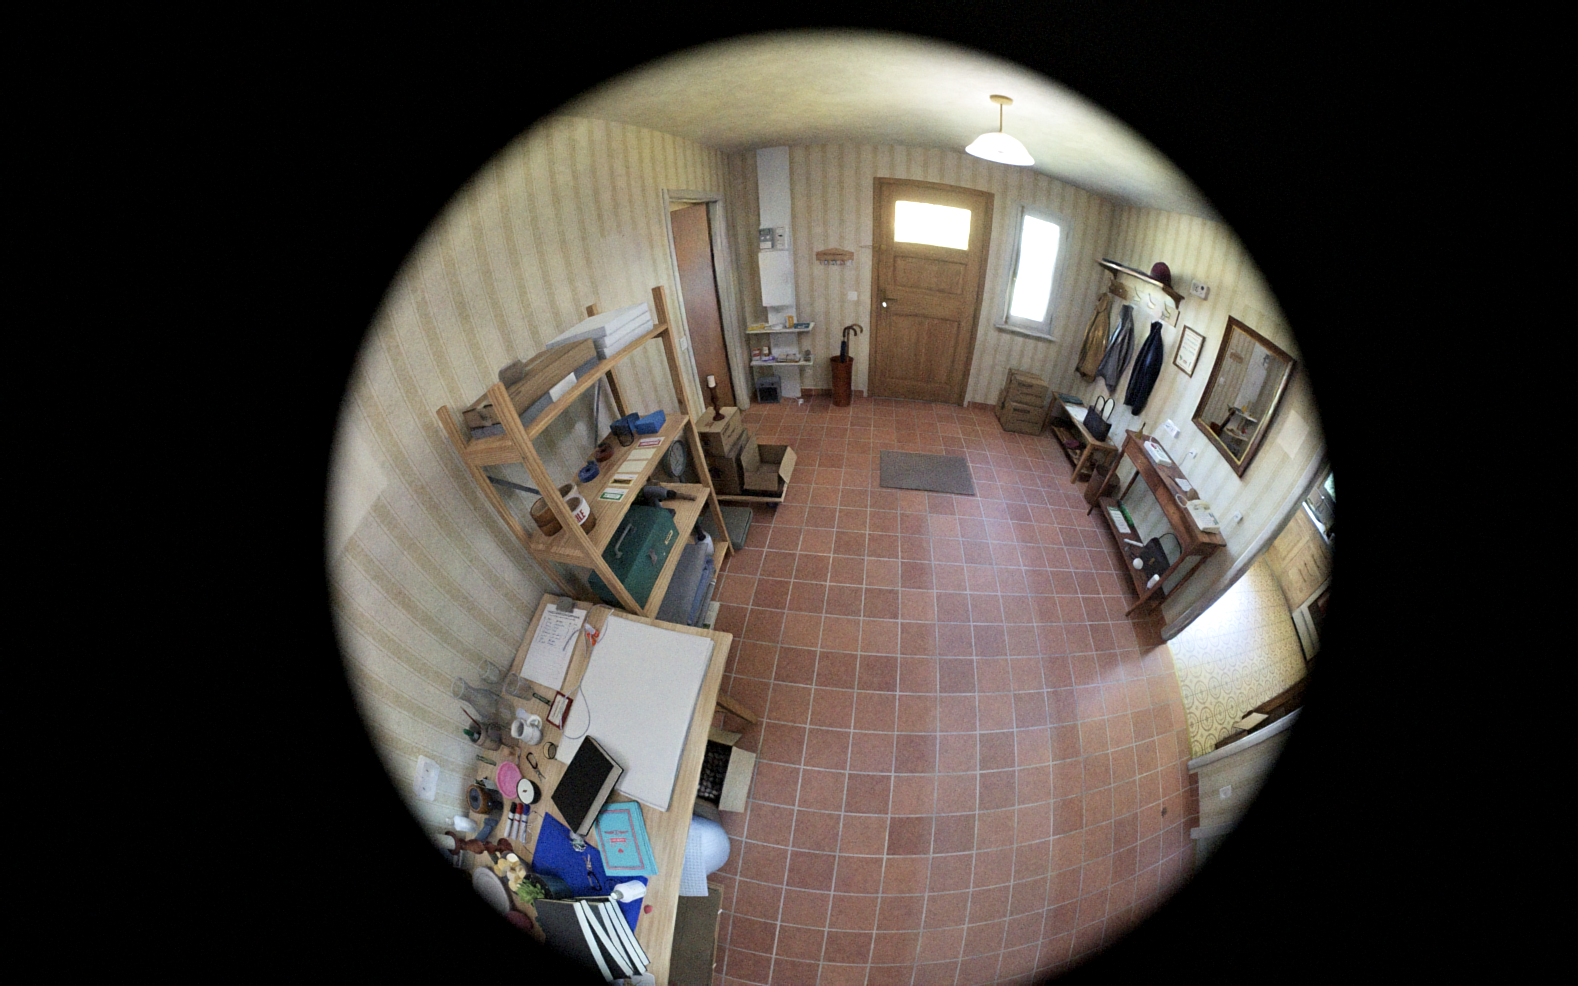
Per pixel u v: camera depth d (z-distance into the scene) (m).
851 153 1.641
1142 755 1.125
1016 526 2.251
